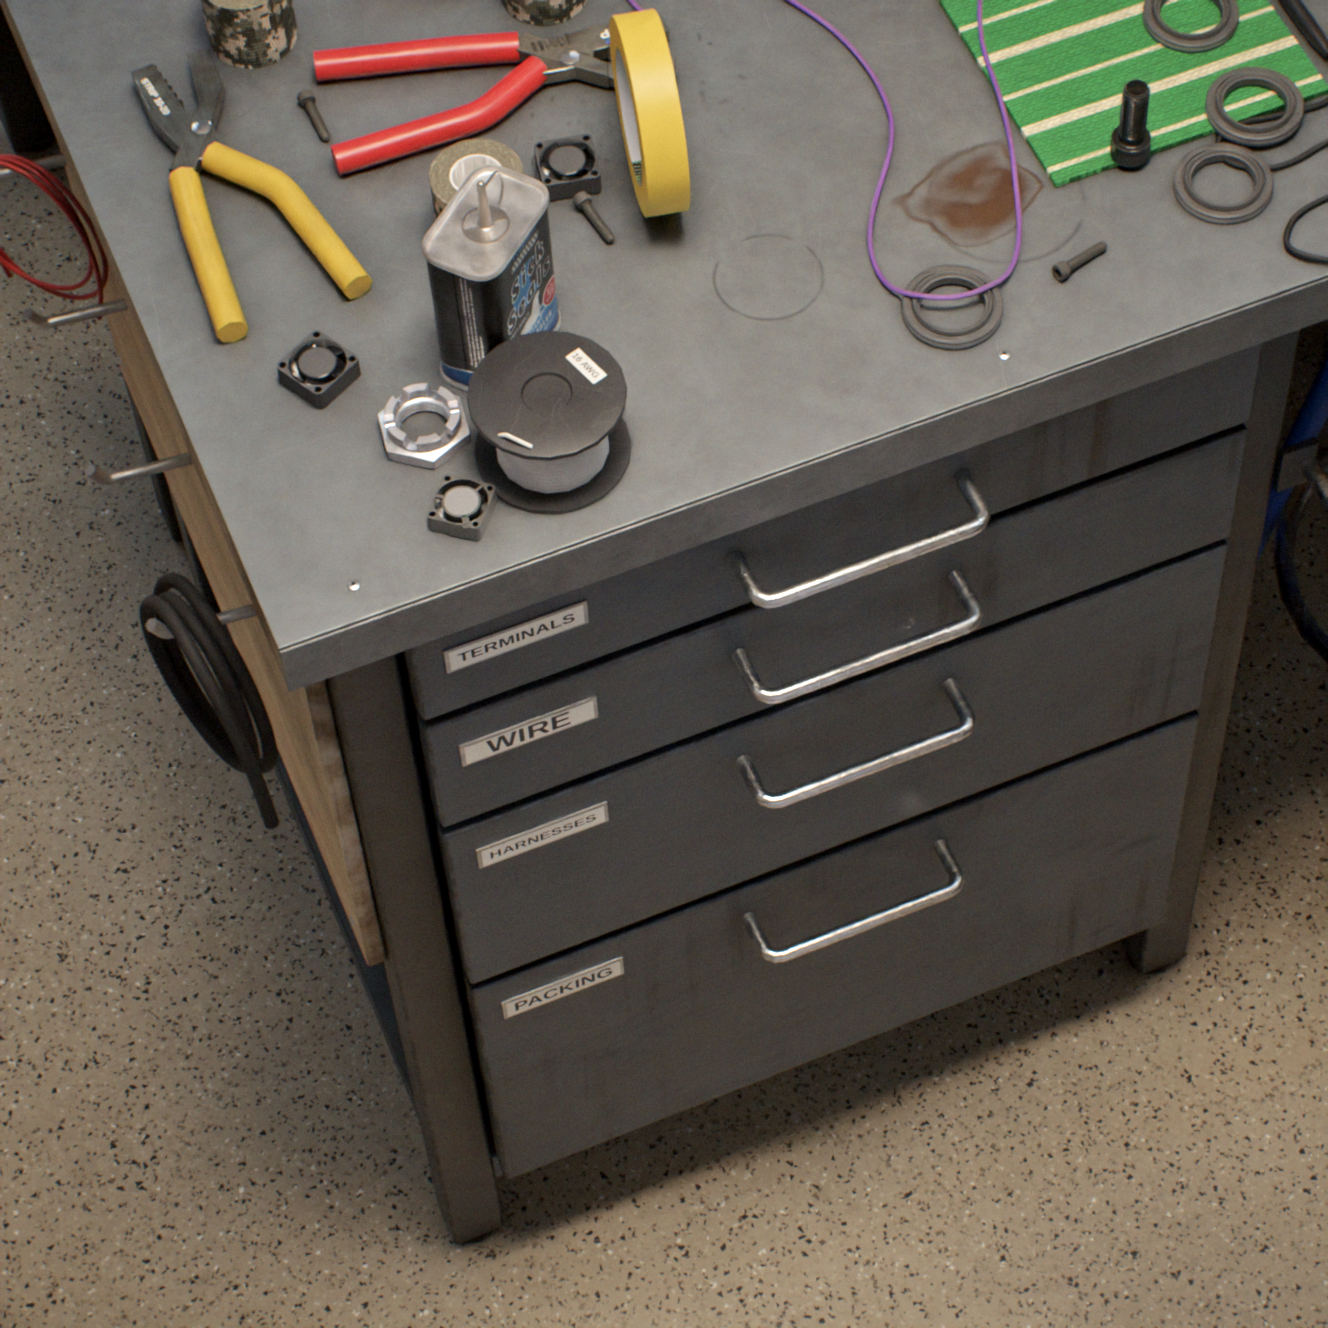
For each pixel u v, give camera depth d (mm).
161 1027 2714
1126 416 2001
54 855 2803
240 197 1999
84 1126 2669
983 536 2042
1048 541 2076
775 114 2022
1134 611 2186
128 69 2057
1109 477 2052
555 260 1966
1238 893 2751
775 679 2077
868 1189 2621
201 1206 2629
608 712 2031
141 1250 2611
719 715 2084
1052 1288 2572
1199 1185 2614
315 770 2087
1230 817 2790
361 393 1918
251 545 1863
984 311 1928
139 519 2985
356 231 1982
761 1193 2621
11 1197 2638
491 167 1864
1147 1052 2677
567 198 1991
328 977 2734
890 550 1947
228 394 1920
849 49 2048
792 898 2309
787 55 2047
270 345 1938
